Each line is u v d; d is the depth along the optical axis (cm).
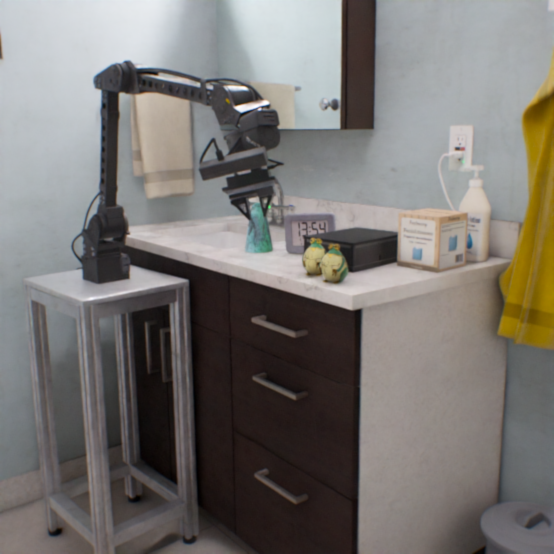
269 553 172.0
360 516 145.5
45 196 209.4
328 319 141.1
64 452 227.1
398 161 191.8
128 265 183.2
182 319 183.2
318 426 148.8
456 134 174.5
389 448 147.8
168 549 195.3
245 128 128.5
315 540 155.6
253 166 122.1
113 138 170.9
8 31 195.3
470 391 163.2
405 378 147.3
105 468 173.7
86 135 214.3
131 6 216.5
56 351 219.7
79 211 216.9
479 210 159.4
